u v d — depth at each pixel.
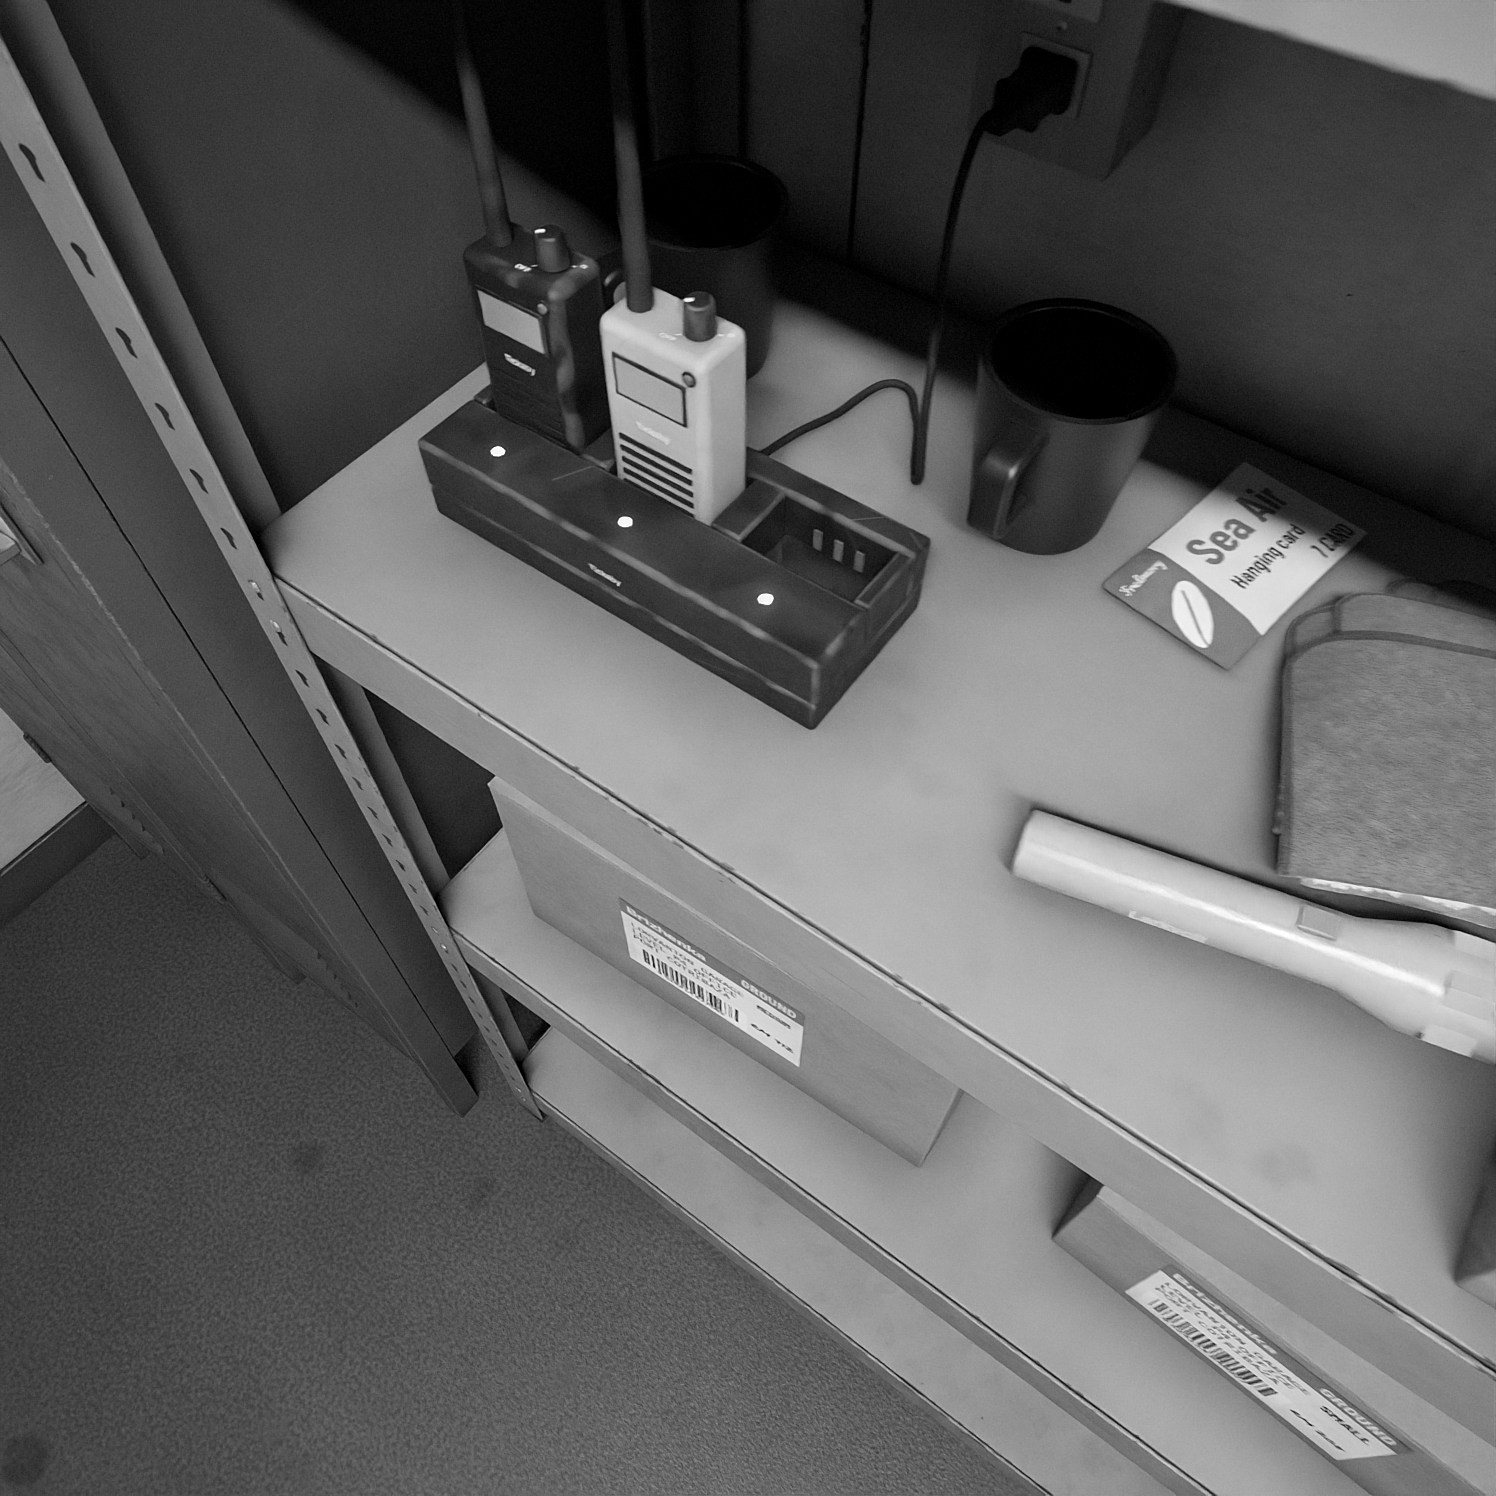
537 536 0.561
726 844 0.501
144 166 0.506
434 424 0.649
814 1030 0.751
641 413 0.515
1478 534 0.620
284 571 0.587
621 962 0.895
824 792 0.516
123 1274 1.270
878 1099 0.775
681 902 0.729
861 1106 0.807
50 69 0.418
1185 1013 0.460
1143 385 0.556
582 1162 1.339
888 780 0.520
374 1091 1.383
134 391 0.555
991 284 0.695
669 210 0.642
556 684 0.549
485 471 0.557
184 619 0.649
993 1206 0.819
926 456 0.637
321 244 0.600
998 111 0.508
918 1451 1.182
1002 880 0.492
